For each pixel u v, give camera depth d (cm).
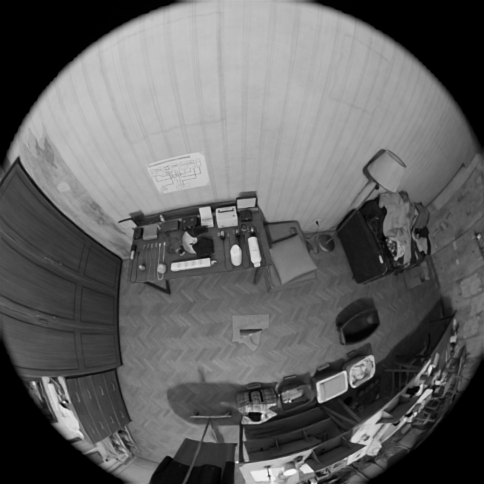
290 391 122.2
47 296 50.9
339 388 105.3
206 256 111.2
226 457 48.6
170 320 158.7
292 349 148.7
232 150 87.5
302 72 40.0
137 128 55.8
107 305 134.3
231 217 116.3
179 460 35.1
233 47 26.8
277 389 128.0
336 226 207.7
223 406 117.3
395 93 30.0
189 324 158.3
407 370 83.5
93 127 39.6
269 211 155.5
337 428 90.3
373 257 137.5
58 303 62.6
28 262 33.4
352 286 179.7
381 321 156.1
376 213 140.0
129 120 49.0
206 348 147.8
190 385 126.9
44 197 50.2
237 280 182.2
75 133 34.0
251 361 143.2
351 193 140.2
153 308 163.0
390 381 110.7
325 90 48.6
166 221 122.7
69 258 86.2
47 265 56.4
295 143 86.5
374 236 141.9
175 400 115.5
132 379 119.1
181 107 54.1
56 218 67.8
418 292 169.9
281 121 71.1
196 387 126.4
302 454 42.4
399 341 138.3
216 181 109.7
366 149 86.2
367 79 31.4
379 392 104.6
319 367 135.3
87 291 106.2
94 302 113.4
